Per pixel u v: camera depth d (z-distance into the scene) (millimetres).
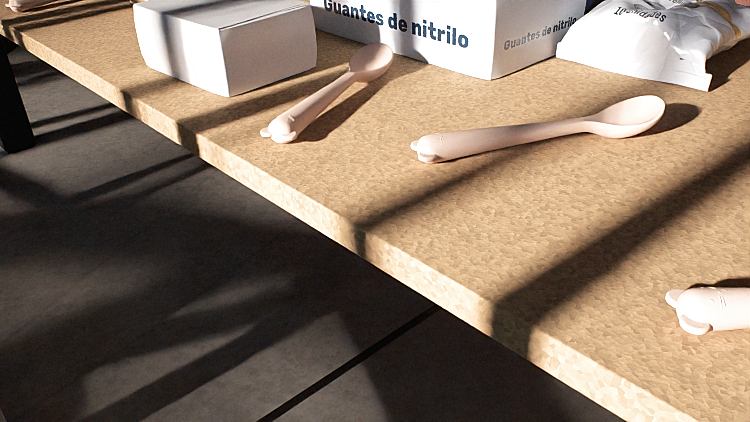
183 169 819
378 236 313
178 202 749
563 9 509
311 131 418
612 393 236
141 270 639
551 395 486
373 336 548
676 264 286
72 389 508
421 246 304
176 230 698
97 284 622
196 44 469
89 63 550
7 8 724
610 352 242
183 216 722
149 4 511
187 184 785
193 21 464
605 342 246
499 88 470
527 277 282
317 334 552
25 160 856
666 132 399
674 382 228
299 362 525
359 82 490
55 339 558
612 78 479
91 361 534
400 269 307
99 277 631
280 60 491
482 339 540
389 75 501
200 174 806
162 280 624
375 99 460
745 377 229
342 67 520
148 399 497
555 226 315
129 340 554
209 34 453
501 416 471
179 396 498
